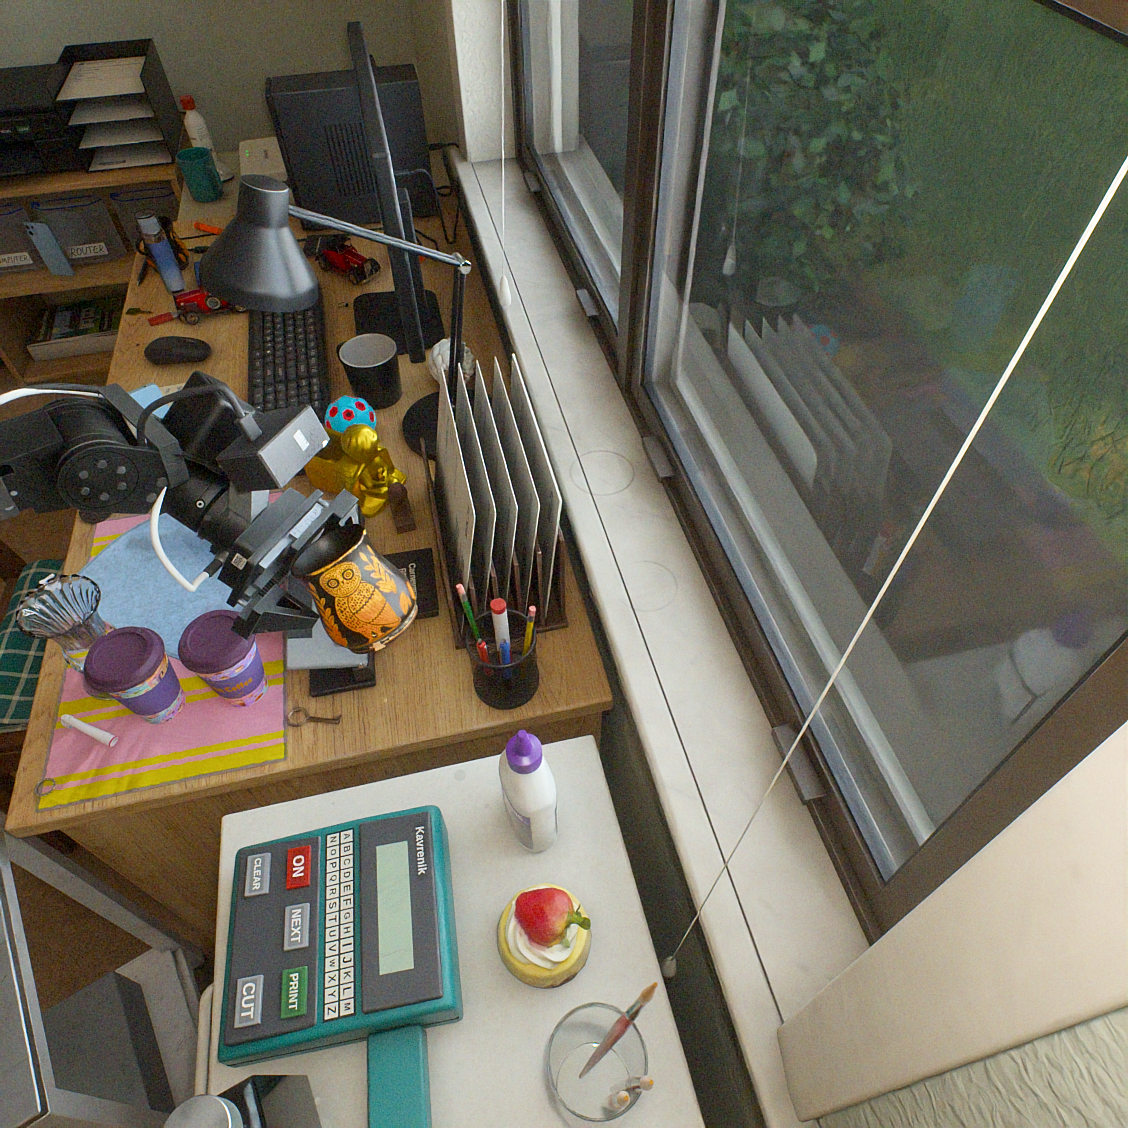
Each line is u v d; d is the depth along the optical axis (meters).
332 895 0.643
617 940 0.669
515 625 1.010
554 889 0.639
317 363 1.350
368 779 0.993
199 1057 0.669
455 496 0.968
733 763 0.706
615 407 1.029
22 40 2.202
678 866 0.841
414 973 0.596
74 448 0.546
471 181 1.454
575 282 1.204
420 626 1.022
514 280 1.235
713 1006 0.800
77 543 1.122
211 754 0.908
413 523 1.120
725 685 0.758
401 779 0.765
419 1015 0.585
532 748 0.620
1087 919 0.227
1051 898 0.244
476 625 0.894
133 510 0.595
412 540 1.119
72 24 2.201
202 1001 0.696
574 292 1.208
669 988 1.041
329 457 1.210
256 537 0.628
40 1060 0.760
